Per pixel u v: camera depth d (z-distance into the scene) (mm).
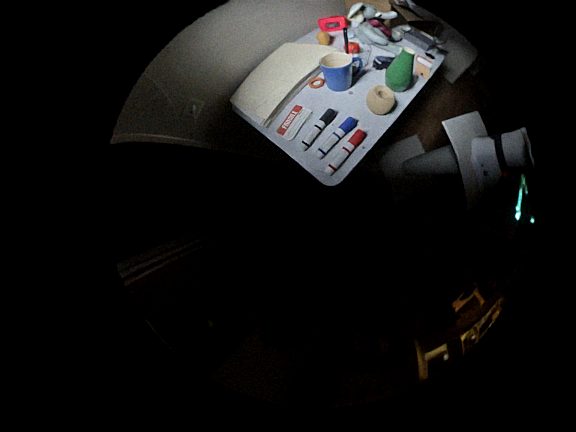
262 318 1060
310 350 795
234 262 1467
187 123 232
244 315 1010
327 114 249
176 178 1020
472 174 191
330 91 258
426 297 885
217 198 1194
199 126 293
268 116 272
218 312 2082
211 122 334
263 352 532
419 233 885
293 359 588
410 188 859
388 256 987
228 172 1330
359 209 1005
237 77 262
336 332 1219
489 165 115
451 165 312
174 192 1077
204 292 1709
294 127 288
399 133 827
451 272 767
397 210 923
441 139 706
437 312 695
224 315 2153
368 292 1087
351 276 1107
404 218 913
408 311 977
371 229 1000
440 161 378
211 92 229
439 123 678
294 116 283
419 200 858
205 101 237
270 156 944
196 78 130
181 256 478
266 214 1240
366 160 938
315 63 217
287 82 245
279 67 242
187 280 537
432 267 859
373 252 1019
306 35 218
